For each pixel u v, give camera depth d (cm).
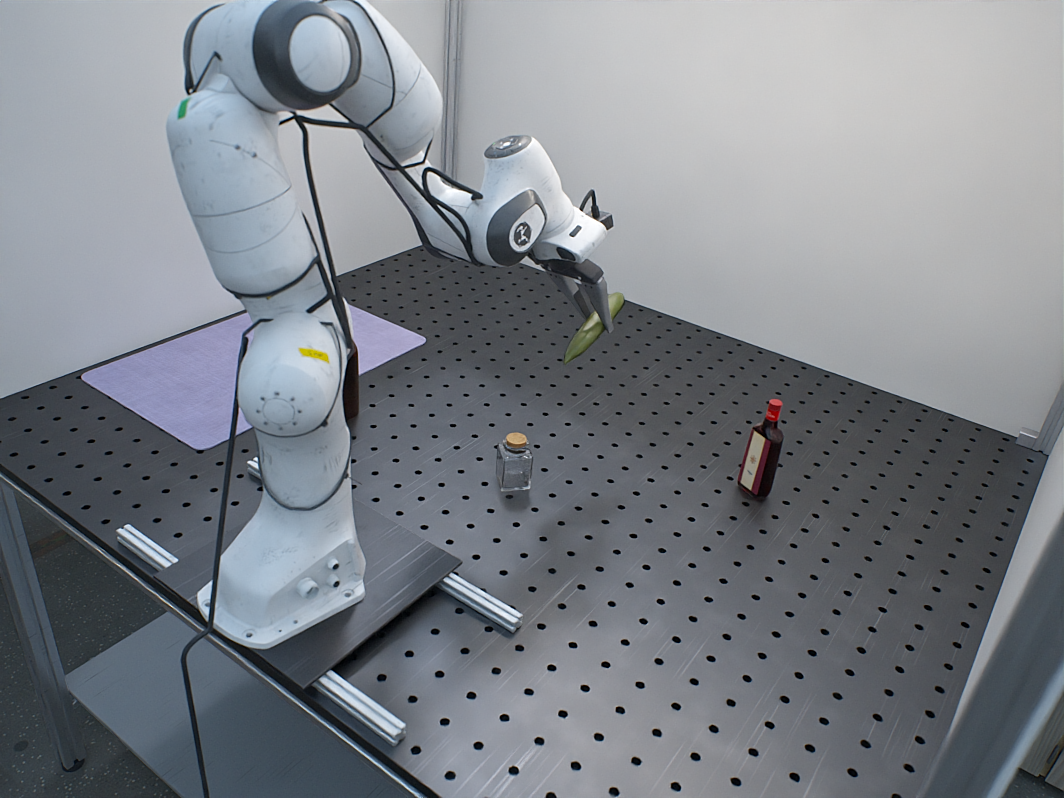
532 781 96.2
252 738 176.0
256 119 86.8
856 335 180.9
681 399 171.9
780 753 102.0
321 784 168.4
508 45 204.2
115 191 156.3
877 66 159.4
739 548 133.7
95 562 248.3
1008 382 166.7
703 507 142.0
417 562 121.3
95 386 158.3
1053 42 142.8
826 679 112.4
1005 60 147.5
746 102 176.1
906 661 116.2
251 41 82.3
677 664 112.5
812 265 180.8
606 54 190.3
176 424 149.9
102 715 177.9
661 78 184.9
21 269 147.7
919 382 176.8
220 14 86.7
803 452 158.8
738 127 179.0
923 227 165.2
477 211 115.5
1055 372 161.2
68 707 184.0
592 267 129.1
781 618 121.3
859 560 133.5
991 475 157.2
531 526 134.2
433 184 119.0
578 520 136.4
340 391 97.8
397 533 126.3
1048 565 45.7
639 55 185.8
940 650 118.5
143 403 154.8
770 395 176.2
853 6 158.0
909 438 166.0
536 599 120.6
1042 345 160.8
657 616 119.7
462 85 216.4
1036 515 123.3
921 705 110.0
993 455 163.2
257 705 182.9
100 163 152.2
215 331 180.2
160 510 130.6
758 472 142.4
